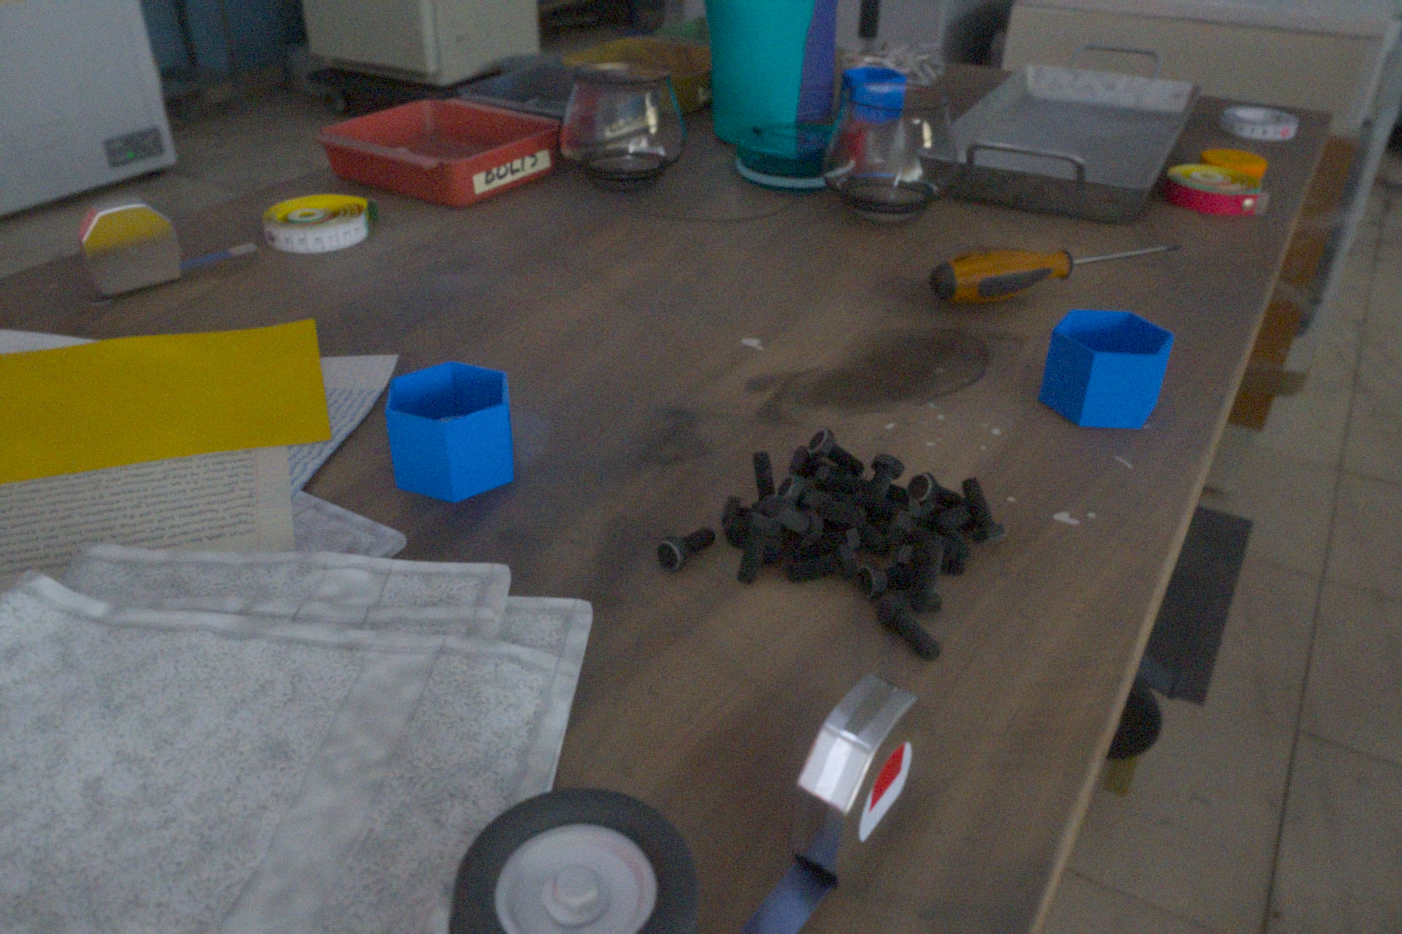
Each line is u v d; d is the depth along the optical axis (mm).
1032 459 520
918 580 419
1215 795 1443
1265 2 1685
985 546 461
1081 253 748
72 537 448
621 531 467
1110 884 1324
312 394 562
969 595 433
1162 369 544
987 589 436
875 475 471
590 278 701
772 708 379
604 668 395
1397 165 3858
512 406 558
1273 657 1672
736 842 331
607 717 375
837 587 436
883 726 301
